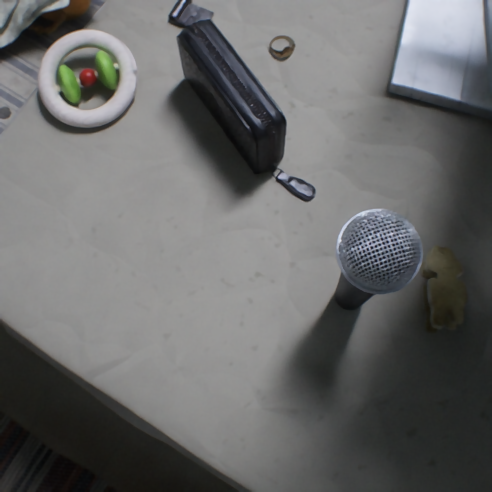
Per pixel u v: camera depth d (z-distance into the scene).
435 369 0.516
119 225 0.552
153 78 0.585
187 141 0.569
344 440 0.499
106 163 0.566
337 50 0.588
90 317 0.531
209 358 0.517
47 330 0.529
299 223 0.549
